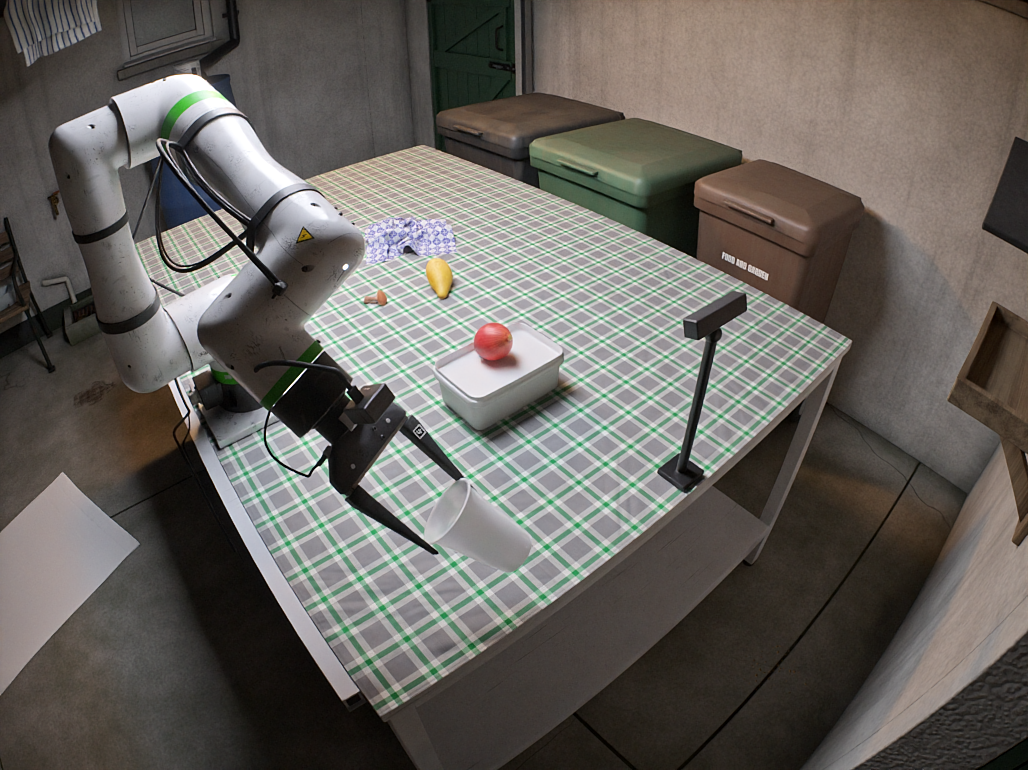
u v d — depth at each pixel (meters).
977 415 0.657
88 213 0.742
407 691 0.726
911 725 0.674
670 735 1.441
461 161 2.296
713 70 2.260
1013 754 0.500
